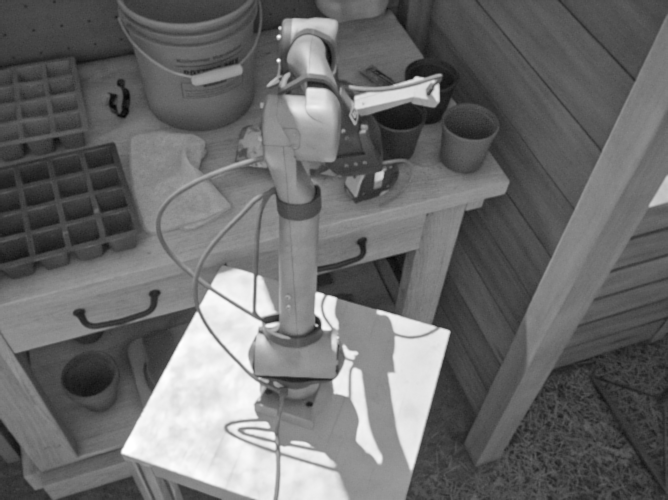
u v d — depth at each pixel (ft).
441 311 6.438
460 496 5.964
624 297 5.893
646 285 5.869
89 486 5.585
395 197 4.067
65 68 4.527
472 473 6.087
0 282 3.639
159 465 3.145
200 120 4.294
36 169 3.966
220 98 4.206
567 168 4.042
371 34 5.038
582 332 6.181
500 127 4.636
